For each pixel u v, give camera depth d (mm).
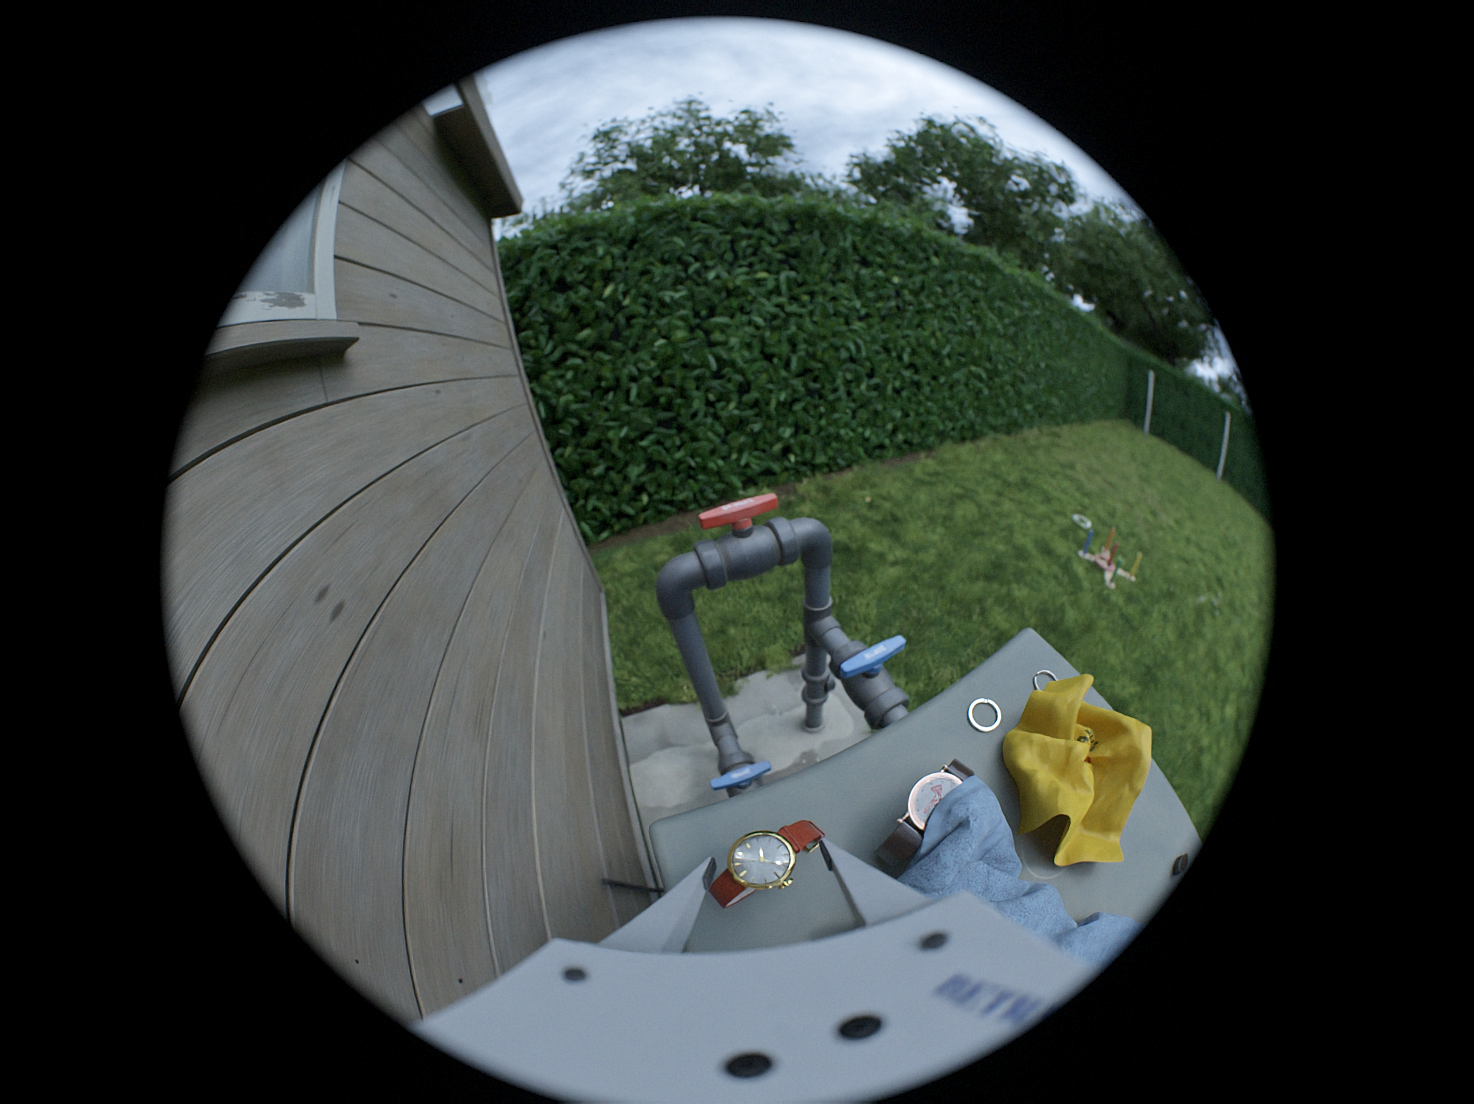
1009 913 66
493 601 570
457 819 245
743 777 604
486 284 722
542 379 1596
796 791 213
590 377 1672
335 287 121
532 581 815
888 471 2379
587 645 1136
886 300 1870
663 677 1246
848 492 2185
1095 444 2514
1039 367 2494
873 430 2393
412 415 373
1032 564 1289
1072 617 952
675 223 1288
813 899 144
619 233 1257
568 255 1283
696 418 2051
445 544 443
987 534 1532
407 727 242
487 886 215
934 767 197
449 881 171
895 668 1047
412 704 266
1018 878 100
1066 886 70
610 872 507
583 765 685
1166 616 666
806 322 1828
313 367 137
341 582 204
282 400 102
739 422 2171
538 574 877
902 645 522
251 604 80
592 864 469
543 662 712
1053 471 1986
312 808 75
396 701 241
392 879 108
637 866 643
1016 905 68
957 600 1187
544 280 1308
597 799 659
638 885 537
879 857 157
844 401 2202
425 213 251
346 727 157
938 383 2305
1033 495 1763
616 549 2097
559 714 684
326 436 183
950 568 1414
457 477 522
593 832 552
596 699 1001
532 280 1249
